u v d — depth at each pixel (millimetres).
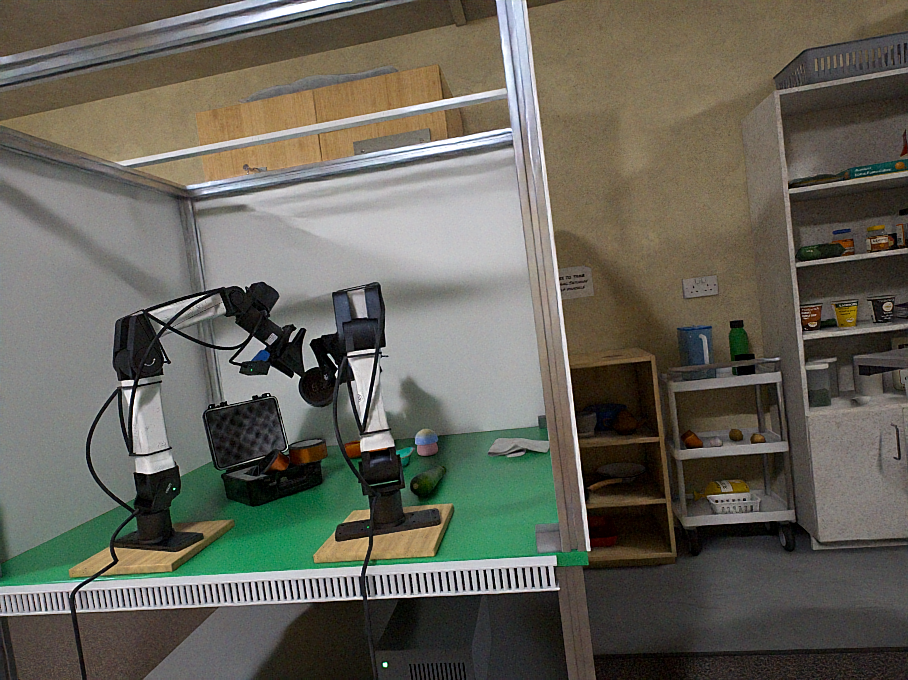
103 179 1660
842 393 2453
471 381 1925
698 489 2659
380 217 1933
